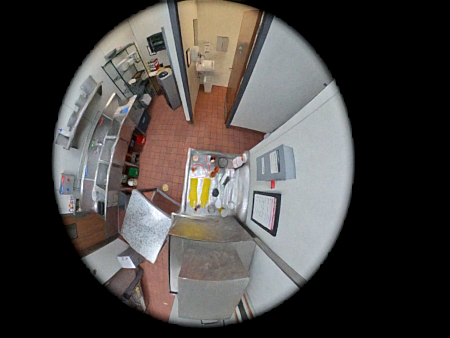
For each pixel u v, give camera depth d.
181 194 1.782
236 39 1.048
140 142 2.018
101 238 0.906
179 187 1.813
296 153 0.302
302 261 0.117
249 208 0.714
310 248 0.116
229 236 0.492
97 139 0.965
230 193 0.963
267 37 0.320
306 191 0.223
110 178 1.029
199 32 1.001
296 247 0.179
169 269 0.400
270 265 0.263
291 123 0.326
